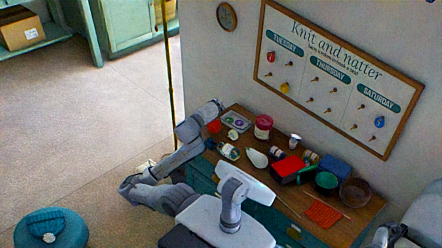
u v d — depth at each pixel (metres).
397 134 1.780
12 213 2.471
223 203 1.125
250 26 1.925
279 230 2.064
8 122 2.889
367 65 1.667
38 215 2.131
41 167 2.715
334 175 2.006
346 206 1.988
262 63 1.999
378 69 1.648
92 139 2.952
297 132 2.177
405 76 1.599
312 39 1.746
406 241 1.792
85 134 2.968
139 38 3.565
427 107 1.643
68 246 2.120
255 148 2.103
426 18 1.437
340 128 1.959
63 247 2.106
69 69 3.356
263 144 2.134
